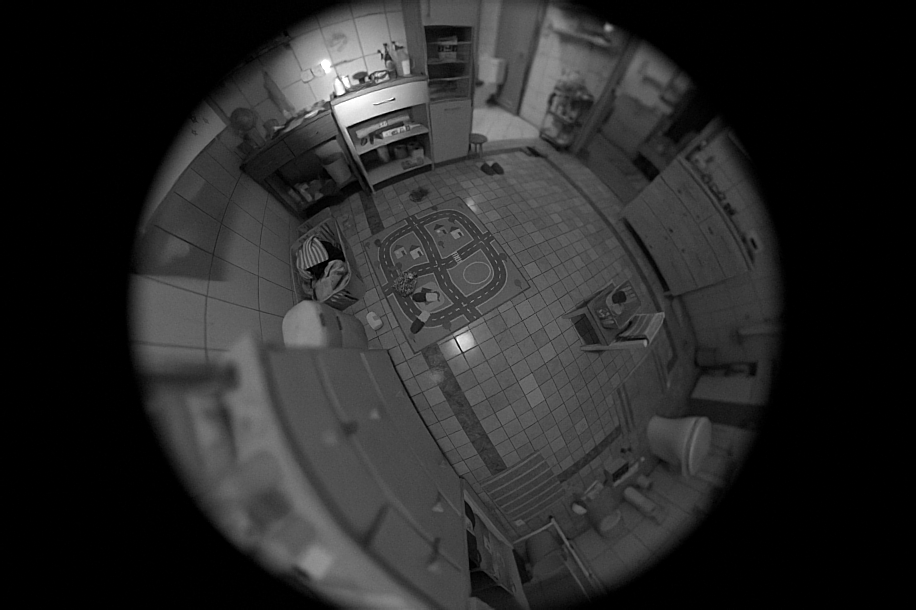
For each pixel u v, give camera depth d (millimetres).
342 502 173
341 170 984
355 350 604
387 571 106
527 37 669
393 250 1154
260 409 164
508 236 1195
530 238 1196
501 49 1002
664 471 616
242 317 430
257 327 495
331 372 388
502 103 1781
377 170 1235
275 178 807
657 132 1053
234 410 156
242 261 483
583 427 882
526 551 597
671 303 1104
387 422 507
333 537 113
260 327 512
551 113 1217
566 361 994
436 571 151
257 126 442
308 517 120
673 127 828
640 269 1176
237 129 338
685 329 1038
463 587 146
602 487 724
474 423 911
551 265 1148
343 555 101
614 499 683
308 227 1189
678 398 873
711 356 762
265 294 596
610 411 899
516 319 1056
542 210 1271
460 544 299
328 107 529
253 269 547
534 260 1154
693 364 945
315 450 208
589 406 918
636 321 675
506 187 1324
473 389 959
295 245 902
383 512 233
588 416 900
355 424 360
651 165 1591
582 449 840
